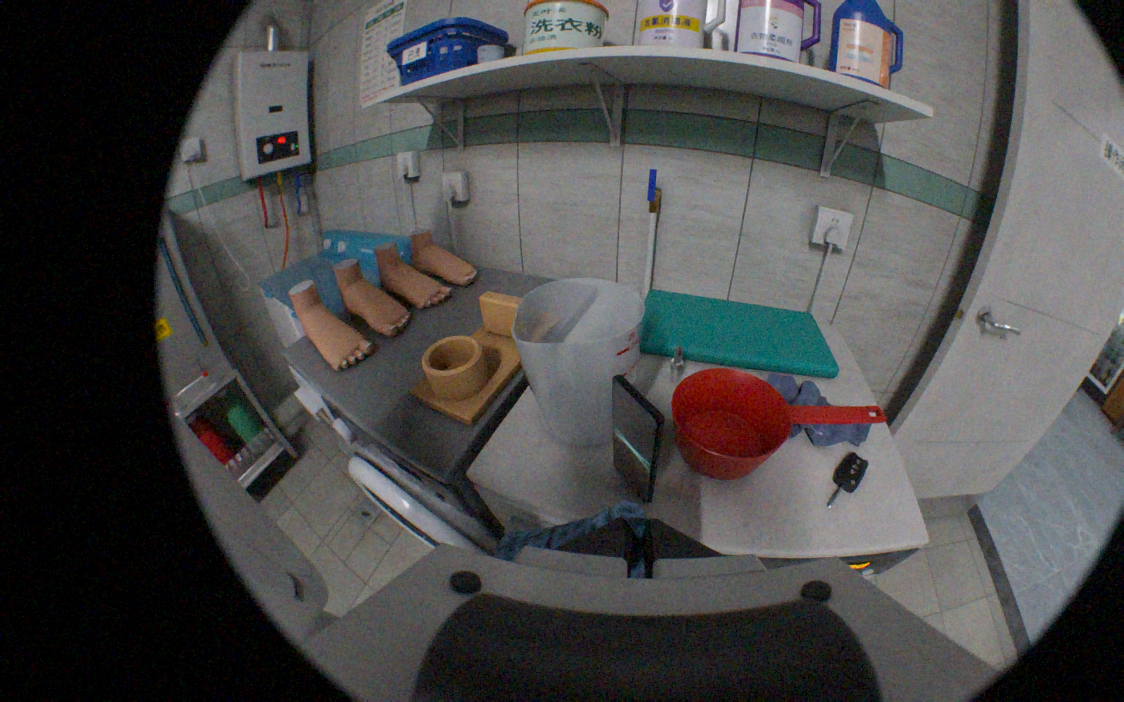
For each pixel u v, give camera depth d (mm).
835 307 757
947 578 599
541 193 764
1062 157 288
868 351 793
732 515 295
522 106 665
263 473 543
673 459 363
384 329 470
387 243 595
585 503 295
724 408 434
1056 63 203
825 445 375
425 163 776
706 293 808
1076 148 259
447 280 692
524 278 780
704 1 398
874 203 622
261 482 505
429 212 853
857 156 586
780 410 369
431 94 530
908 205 602
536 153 717
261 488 486
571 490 307
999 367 541
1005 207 399
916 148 538
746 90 542
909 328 736
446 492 299
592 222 777
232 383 522
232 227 504
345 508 662
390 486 388
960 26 354
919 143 530
